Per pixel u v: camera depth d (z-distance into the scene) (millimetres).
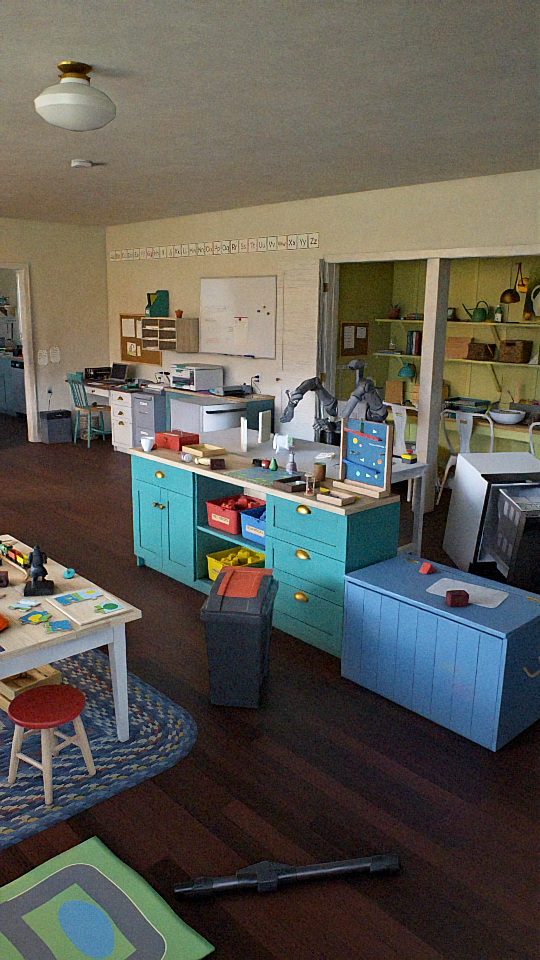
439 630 2859
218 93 3252
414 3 2245
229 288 7333
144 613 3950
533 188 4875
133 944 1876
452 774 2614
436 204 5446
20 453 8110
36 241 8345
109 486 6700
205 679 3260
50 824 2318
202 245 7562
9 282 11484
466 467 4467
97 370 8871
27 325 8446
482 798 2485
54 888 2054
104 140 4217
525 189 4918
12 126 3896
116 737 2798
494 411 6035
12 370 10431
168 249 8009
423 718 2974
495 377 6203
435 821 2369
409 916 1989
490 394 6396
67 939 1888
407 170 4986
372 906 2022
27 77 3044
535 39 2518
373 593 3090
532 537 3873
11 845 2226
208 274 7564
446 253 5431
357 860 2139
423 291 6748
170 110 3549
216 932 1928
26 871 2124
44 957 1832
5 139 4208
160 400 7623
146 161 4824
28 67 2913
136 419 7871
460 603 2859
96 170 5167
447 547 4776
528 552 3911
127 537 5238
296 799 2468
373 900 2043
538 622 2793
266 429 5047
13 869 2131
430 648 2906
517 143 4104
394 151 4392
